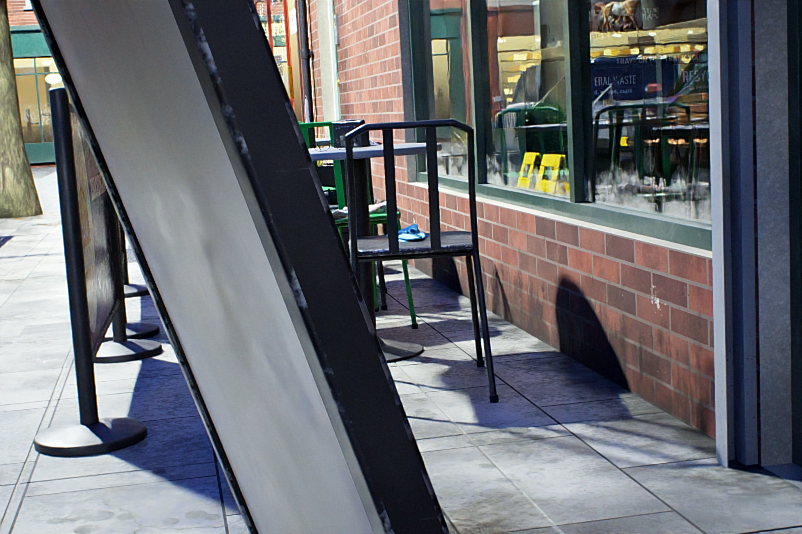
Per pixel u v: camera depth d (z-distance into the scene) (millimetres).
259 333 578
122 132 785
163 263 885
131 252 7827
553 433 3019
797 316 2600
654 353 3209
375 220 4482
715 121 2583
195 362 970
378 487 440
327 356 427
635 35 3788
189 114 511
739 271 2626
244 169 414
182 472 2864
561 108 6020
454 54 6468
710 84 2592
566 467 2734
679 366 3055
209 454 3005
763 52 2542
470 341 4252
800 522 2307
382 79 6761
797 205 2562
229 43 403
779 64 2553
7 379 4050
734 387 2695
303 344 444
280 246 418
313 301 423
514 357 3944
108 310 3969
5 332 4997
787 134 2576
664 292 3111
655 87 6106
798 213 2560
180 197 647
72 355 4411
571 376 3628
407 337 4393
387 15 6466
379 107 6924
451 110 6502
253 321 581
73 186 3097
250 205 430
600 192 6097
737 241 2623
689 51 6098
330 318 426
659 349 3174
